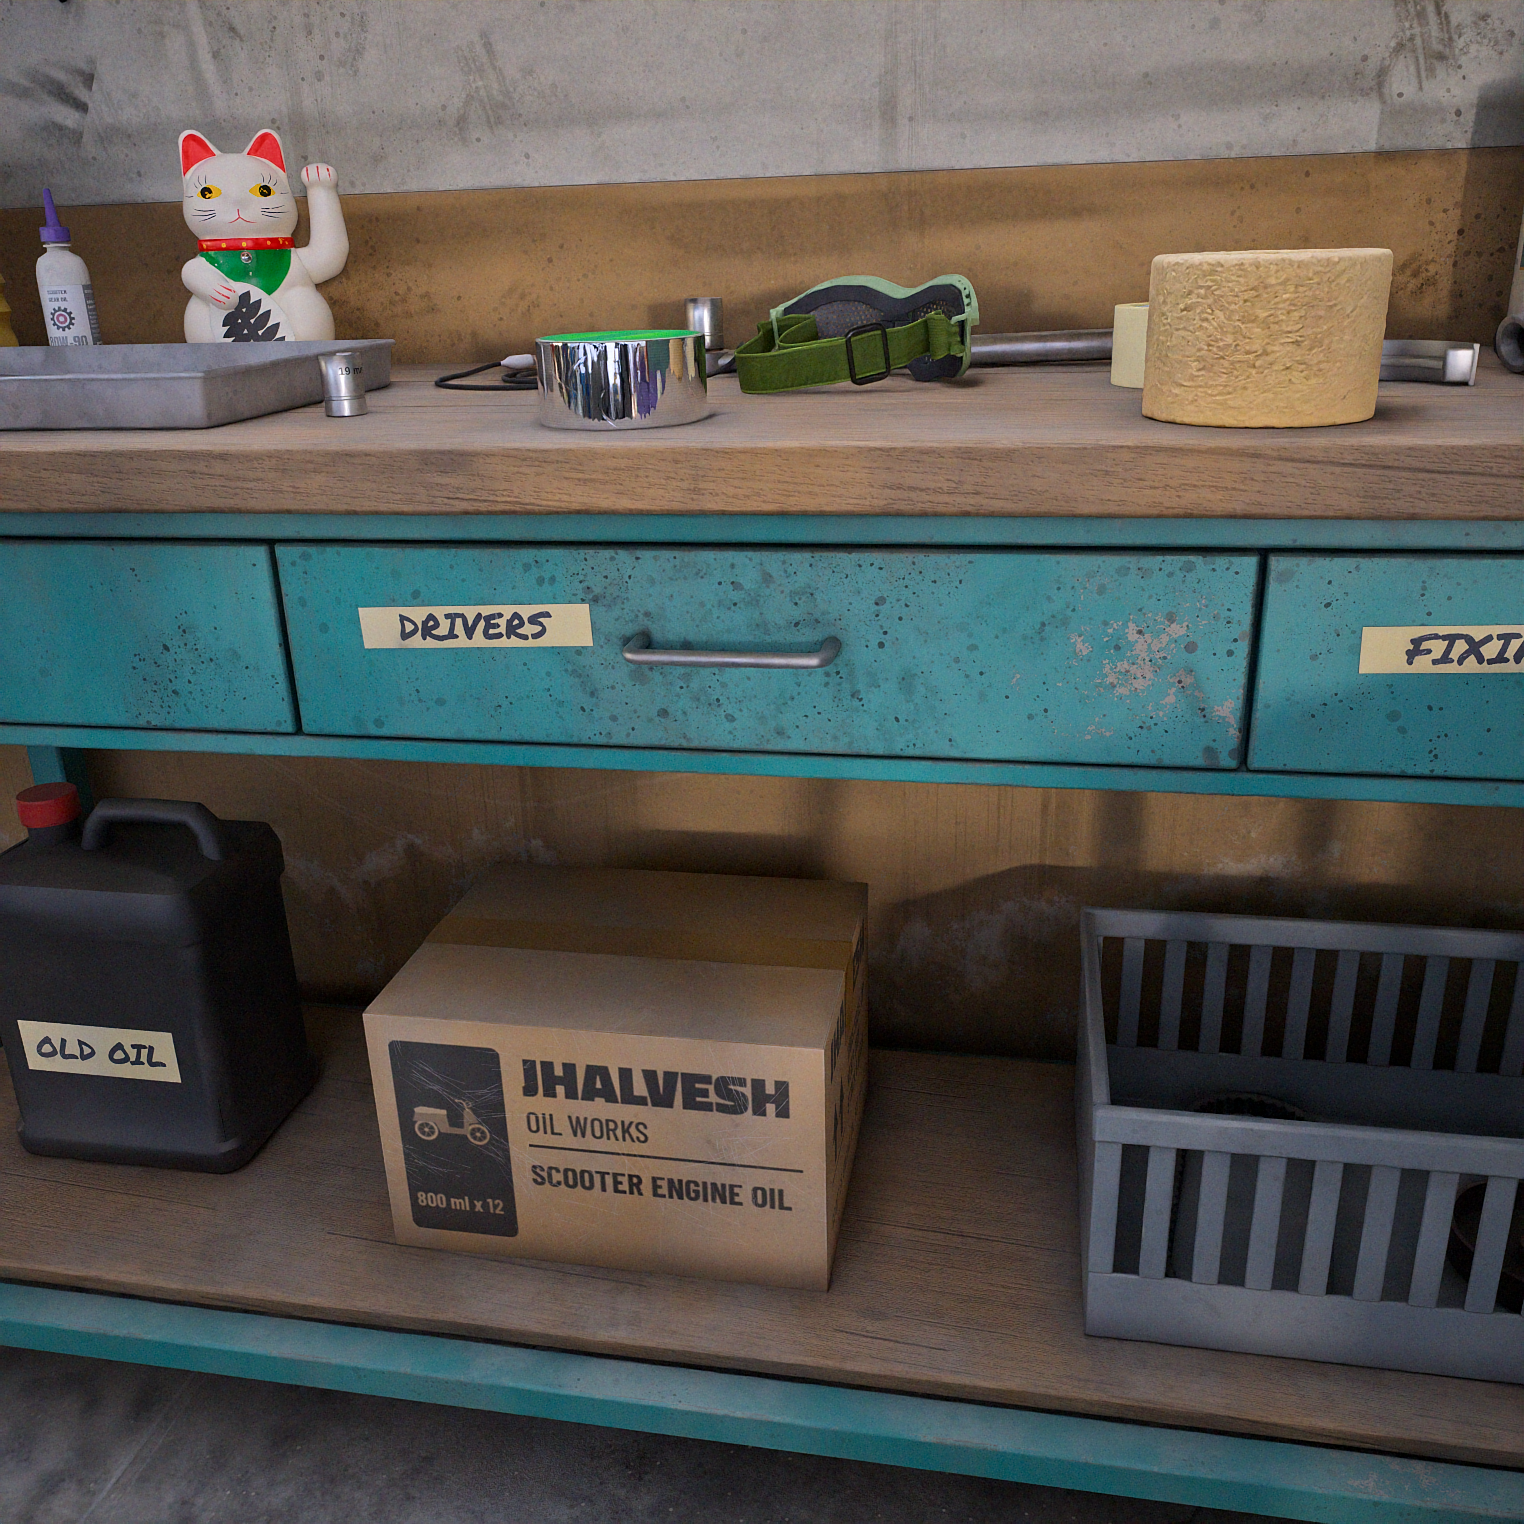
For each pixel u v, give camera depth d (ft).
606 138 3.973
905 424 2.517
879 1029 4.834
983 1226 3.743
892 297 3.335
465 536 2.601
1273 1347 3.263
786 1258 3.511
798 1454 3.776
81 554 2.764
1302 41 3.567
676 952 3.740
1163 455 2.240
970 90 3.752
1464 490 2.174
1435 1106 4.064
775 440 2.368
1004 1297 3.491
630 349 2.517
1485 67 3.511
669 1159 3.472
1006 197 3.828
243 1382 4.079
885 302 3.310
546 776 4.734
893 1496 3.641
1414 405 2.550
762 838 4.661
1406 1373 3.221
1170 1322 3.294
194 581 2.737
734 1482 3.697
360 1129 4.246
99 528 2.743
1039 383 3.131
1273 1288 3.474
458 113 4.027
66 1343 3.608
